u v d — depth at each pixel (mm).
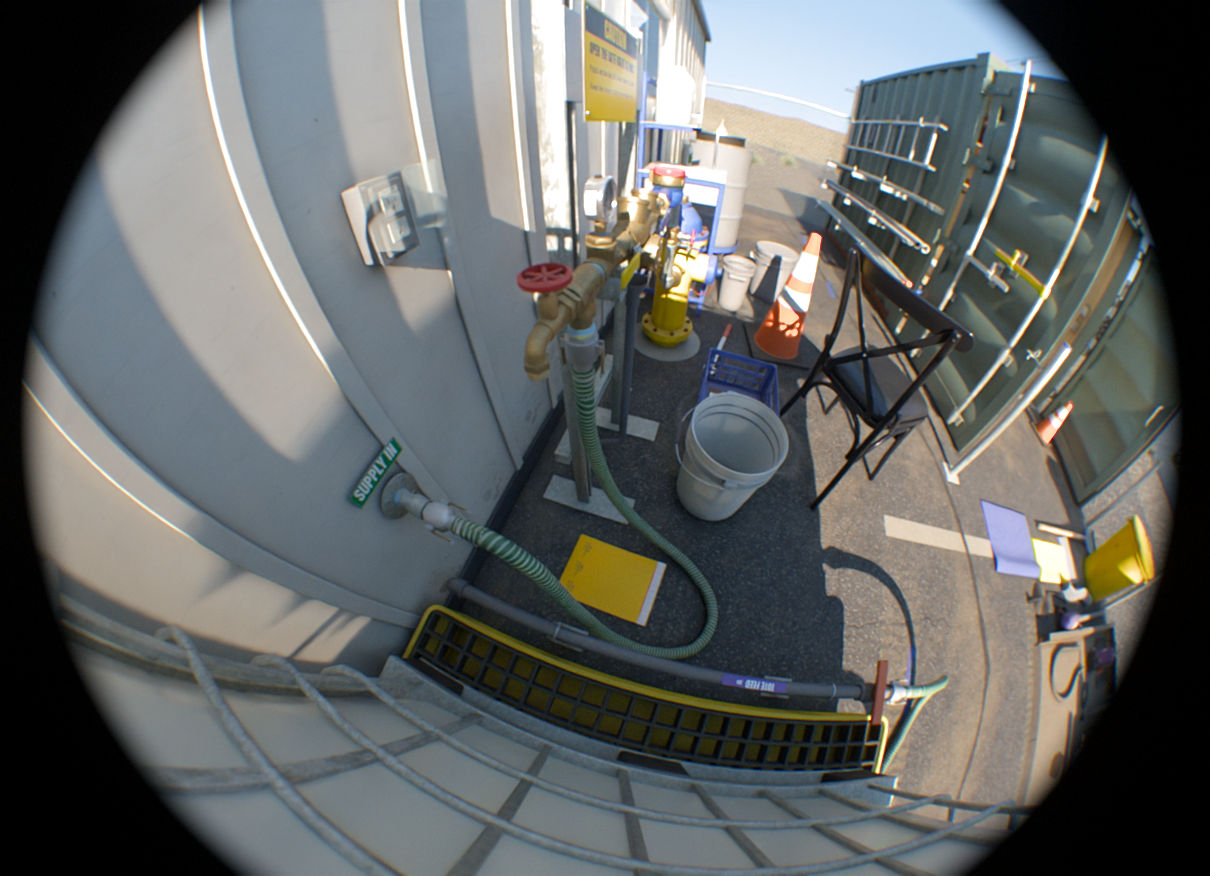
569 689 709
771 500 1158
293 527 350
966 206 979
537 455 1258
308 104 175
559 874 100
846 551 999
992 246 861
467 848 104
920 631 740
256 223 196
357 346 419
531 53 456
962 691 517
